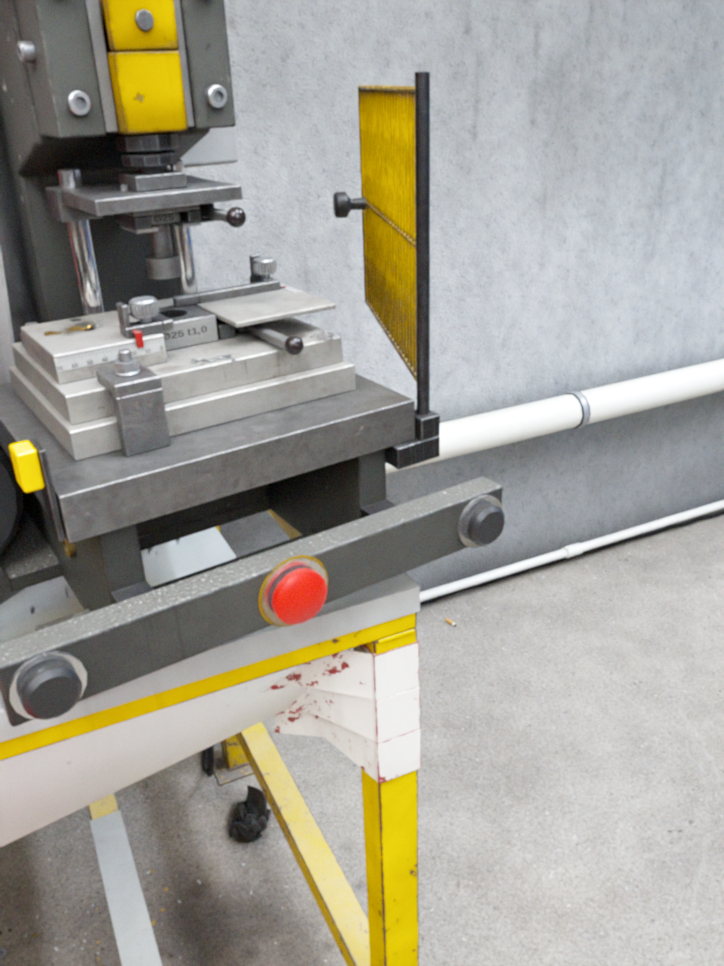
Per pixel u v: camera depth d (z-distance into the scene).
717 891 1.244
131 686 0.575
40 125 0.552
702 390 1.957
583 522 2.097
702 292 1.966
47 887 1.291
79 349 0.545
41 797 0.651
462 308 1.695
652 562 2.073
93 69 0.521
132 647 0.509
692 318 1.985
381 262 0.744
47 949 1.198
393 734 0.709
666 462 2.144
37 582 0.680
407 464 0.622
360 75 1.424
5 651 0.477
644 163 1.750
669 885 1.256
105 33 0.540
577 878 1.272
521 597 1.956
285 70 1.368
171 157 0.564
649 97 1.692
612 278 1.833
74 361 0.542
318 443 0.576
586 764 1.480
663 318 1.944
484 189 1.611
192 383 0.567
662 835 1.338
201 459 0.529
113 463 0.526
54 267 0.667
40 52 0.508
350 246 1.538
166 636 0.520
